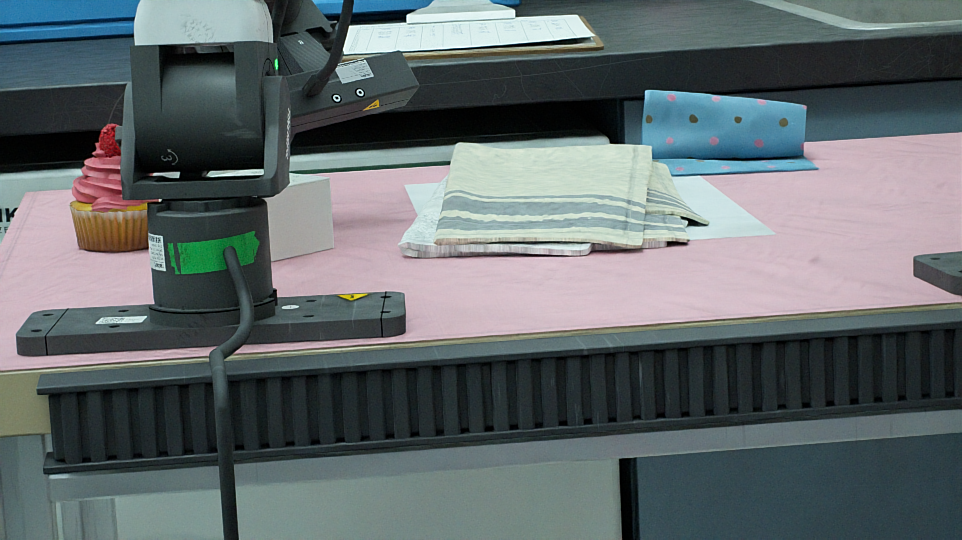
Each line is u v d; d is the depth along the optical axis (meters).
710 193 1.622
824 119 1.957
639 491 1.996
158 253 1.220
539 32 2.035
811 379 1.203
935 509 2.031
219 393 1.102
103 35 2.255
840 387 1.205
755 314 1.229
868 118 1.962
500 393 1.185
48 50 2.163
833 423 1.250
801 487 2.013
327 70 1.494
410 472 1.228
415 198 1.662
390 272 1.393
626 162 1.602
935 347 1.207
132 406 1.167
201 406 1.168
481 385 1.183
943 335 1.206
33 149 2.022
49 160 1.947
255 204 1.228
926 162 1.716
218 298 1.213
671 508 2.002
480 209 1.466
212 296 1.213
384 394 1.181
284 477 1.220
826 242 1.421
